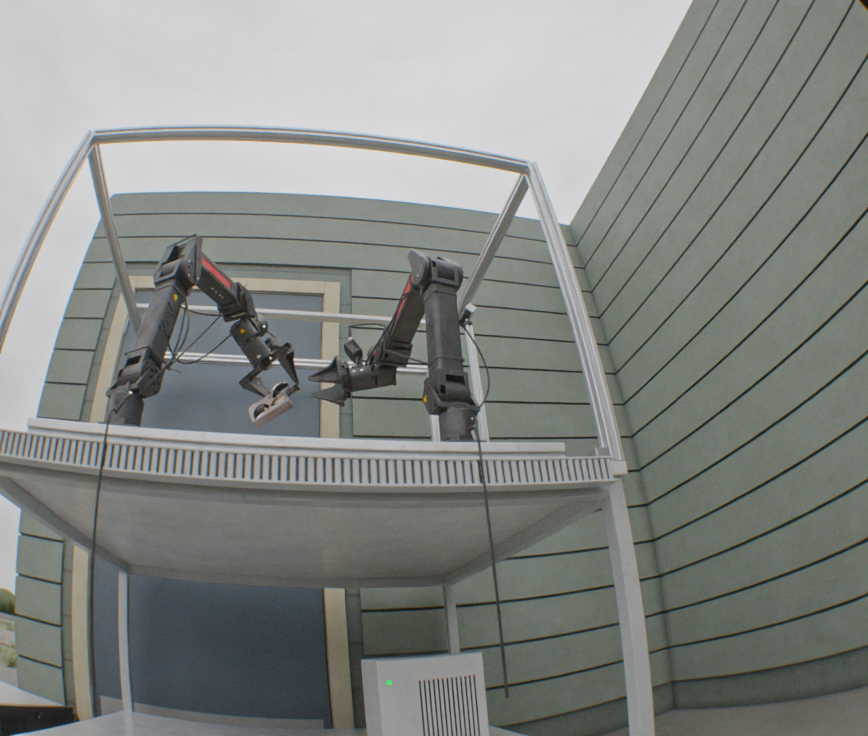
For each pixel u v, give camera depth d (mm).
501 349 2428
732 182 1648
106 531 1042
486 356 2389
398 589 1792
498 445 845
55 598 1419
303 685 1546
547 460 806
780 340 1459
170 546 1161
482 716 943
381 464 737
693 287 1934
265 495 711
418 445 812
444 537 1147
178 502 824
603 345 2611
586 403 2394
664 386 2124
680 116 1917
